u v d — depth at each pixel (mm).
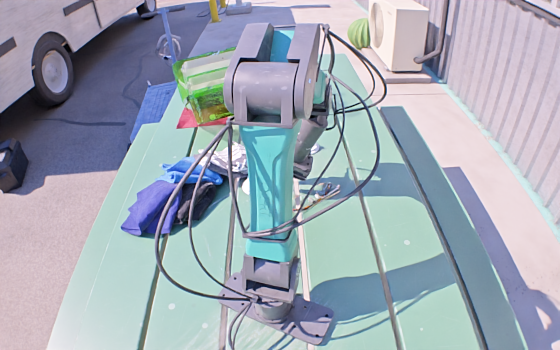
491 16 1803
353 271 596
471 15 2045
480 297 792
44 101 2810
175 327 533
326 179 796
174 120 1075
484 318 742
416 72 2750
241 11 5001
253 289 499
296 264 468
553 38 1291
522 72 1631
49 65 2846
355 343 489
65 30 2975
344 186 772
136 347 504
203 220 725
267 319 517
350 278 585
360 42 3210
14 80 2265
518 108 1702
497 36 1789
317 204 736
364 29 3138
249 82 345
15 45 2219
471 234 962
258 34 373
